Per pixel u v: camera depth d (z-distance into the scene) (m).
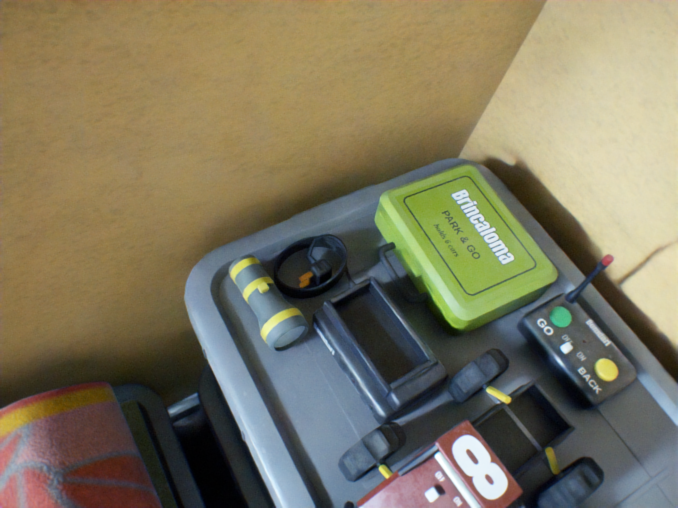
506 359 0.528
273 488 0.491
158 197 0.554
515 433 0.506
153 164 0.510
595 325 0.580
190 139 0.507
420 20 0.531
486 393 0.560
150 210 0.566
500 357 0.518
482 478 0.409
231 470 0.841
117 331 0.751
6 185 0.444
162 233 0.611
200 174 0.558
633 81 0.556
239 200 0.633
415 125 0.693
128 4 0.368
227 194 0.611
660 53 0.524
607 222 0.643
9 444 0.632
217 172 0.569
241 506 1.143
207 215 0.626
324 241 0.621
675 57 0.513
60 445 0.645
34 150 0.429
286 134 0.574
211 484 1.154
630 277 0.642
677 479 0.533
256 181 0.618
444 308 0.567
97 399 0.708
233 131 0.528
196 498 0.808
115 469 0.669
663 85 0.532
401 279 0.621
